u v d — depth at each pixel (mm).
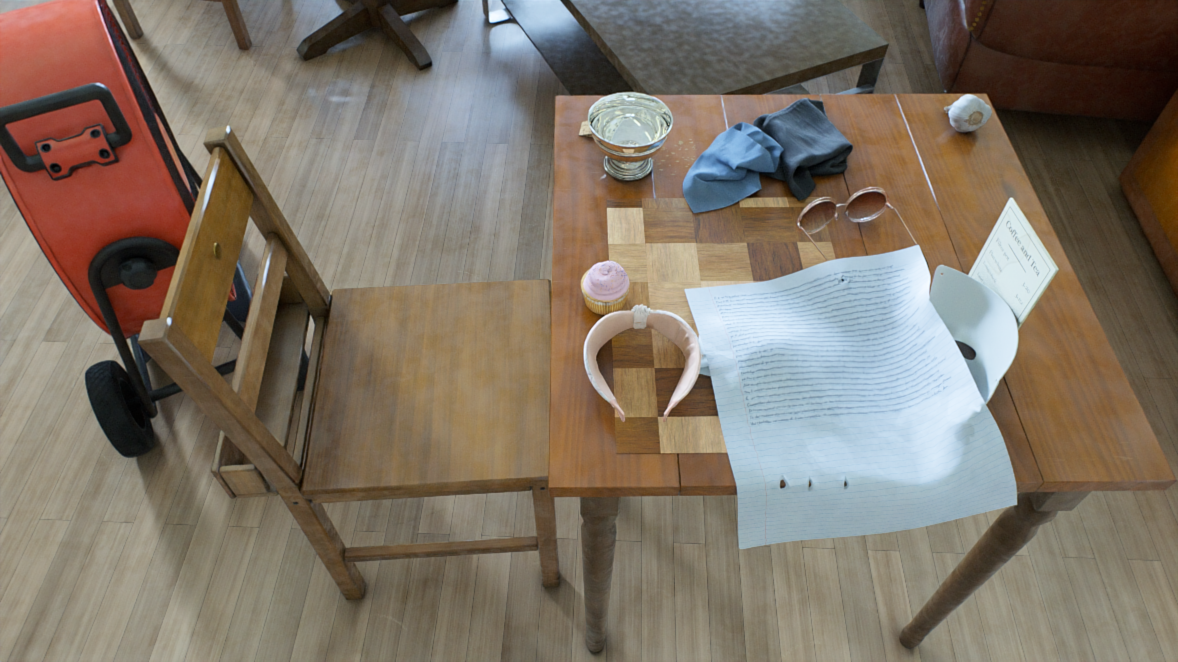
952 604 1347
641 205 1190
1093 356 1032
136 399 1725
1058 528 1687
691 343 991
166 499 1716
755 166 1207
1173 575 1629
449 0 2833
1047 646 1544
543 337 1398
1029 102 2274
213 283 1075
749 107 1329
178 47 2685
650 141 1222
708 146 1271
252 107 2500
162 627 1556
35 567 1626
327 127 2445
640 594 1600
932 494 919
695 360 972
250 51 2674
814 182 1223
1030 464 940
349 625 1561
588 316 1067
